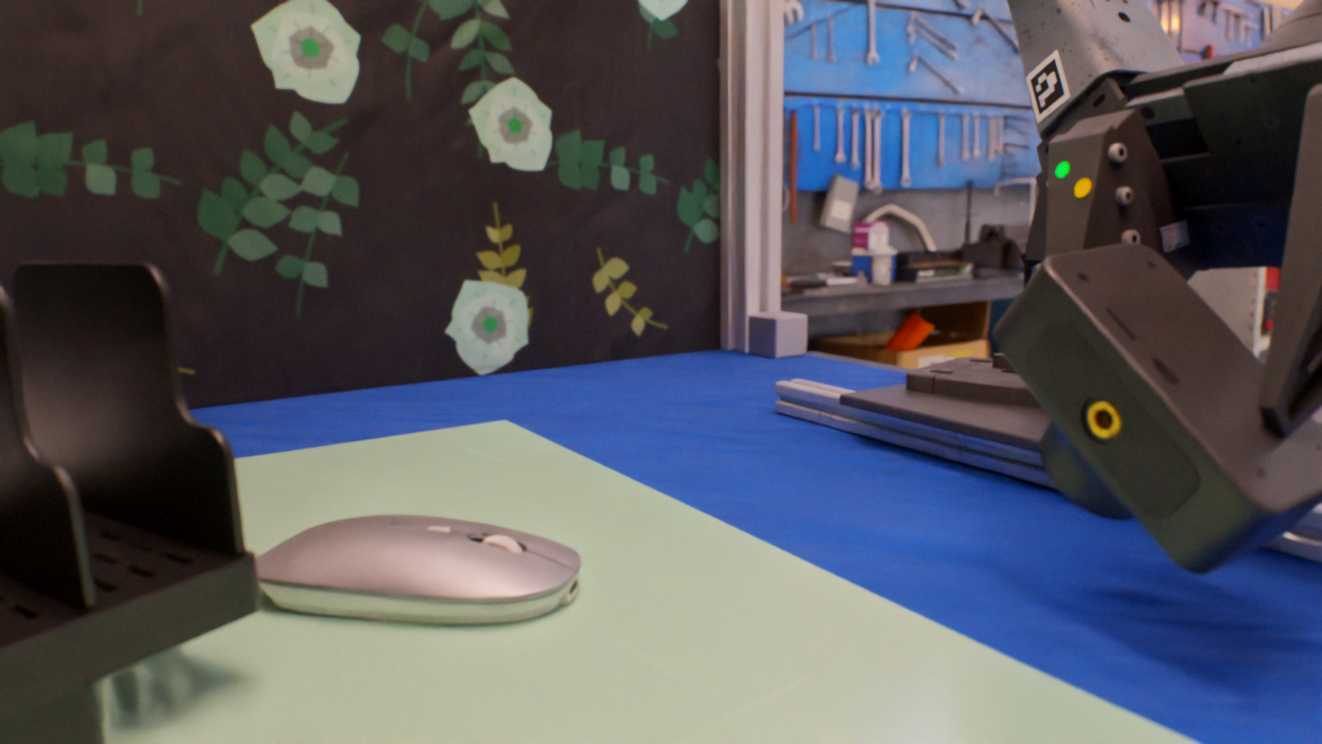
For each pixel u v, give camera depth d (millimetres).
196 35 594
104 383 268
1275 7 4263
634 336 808
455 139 697
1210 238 333
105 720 238
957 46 3297
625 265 792
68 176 567
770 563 340
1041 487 428
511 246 734
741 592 315
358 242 671
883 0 3100
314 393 671
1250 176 305
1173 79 318
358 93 655
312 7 629
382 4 654
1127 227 322
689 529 377
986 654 270
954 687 252
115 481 275
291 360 659
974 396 494
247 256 633
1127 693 247
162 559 248
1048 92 458
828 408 550
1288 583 313
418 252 695
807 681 256
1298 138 280
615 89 761
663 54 779
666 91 786
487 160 712
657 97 783
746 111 787
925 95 3260
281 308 650
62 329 276
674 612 300
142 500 269
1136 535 365
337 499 426
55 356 281
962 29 3297
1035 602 306
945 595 313
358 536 310
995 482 437
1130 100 338
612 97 760
